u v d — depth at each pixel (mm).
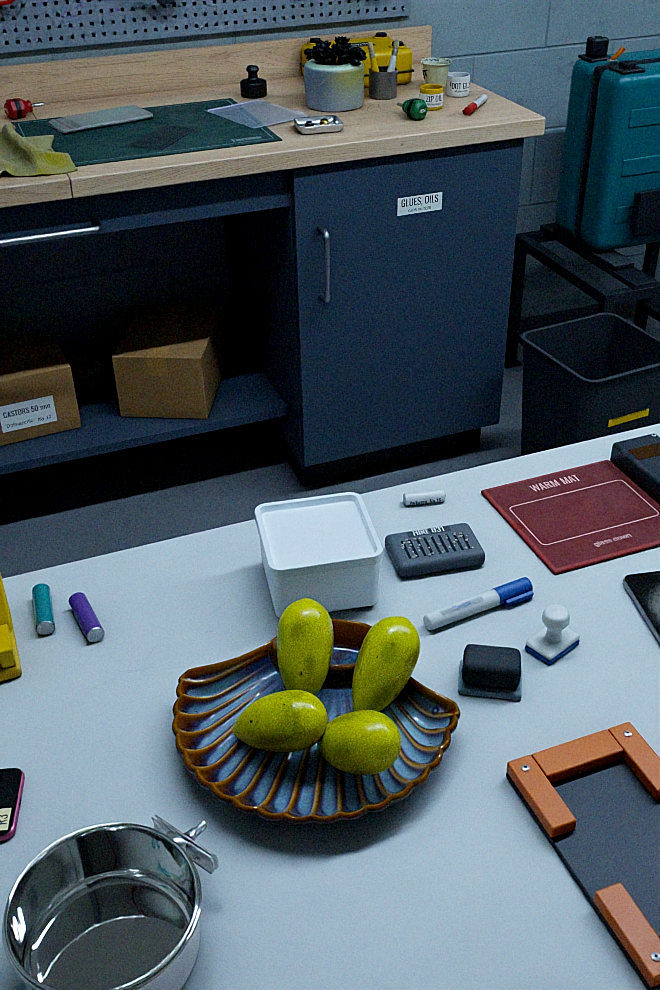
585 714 951
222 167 2101
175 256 2821
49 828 856
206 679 961
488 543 1164
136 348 2518
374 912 788
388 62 2520
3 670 990
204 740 918
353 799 863
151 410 2565
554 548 1147
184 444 2899
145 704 969
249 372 2768
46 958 760
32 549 2513
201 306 2713
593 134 2699
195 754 888
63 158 2064
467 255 2444
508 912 786
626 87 2567
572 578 1111
